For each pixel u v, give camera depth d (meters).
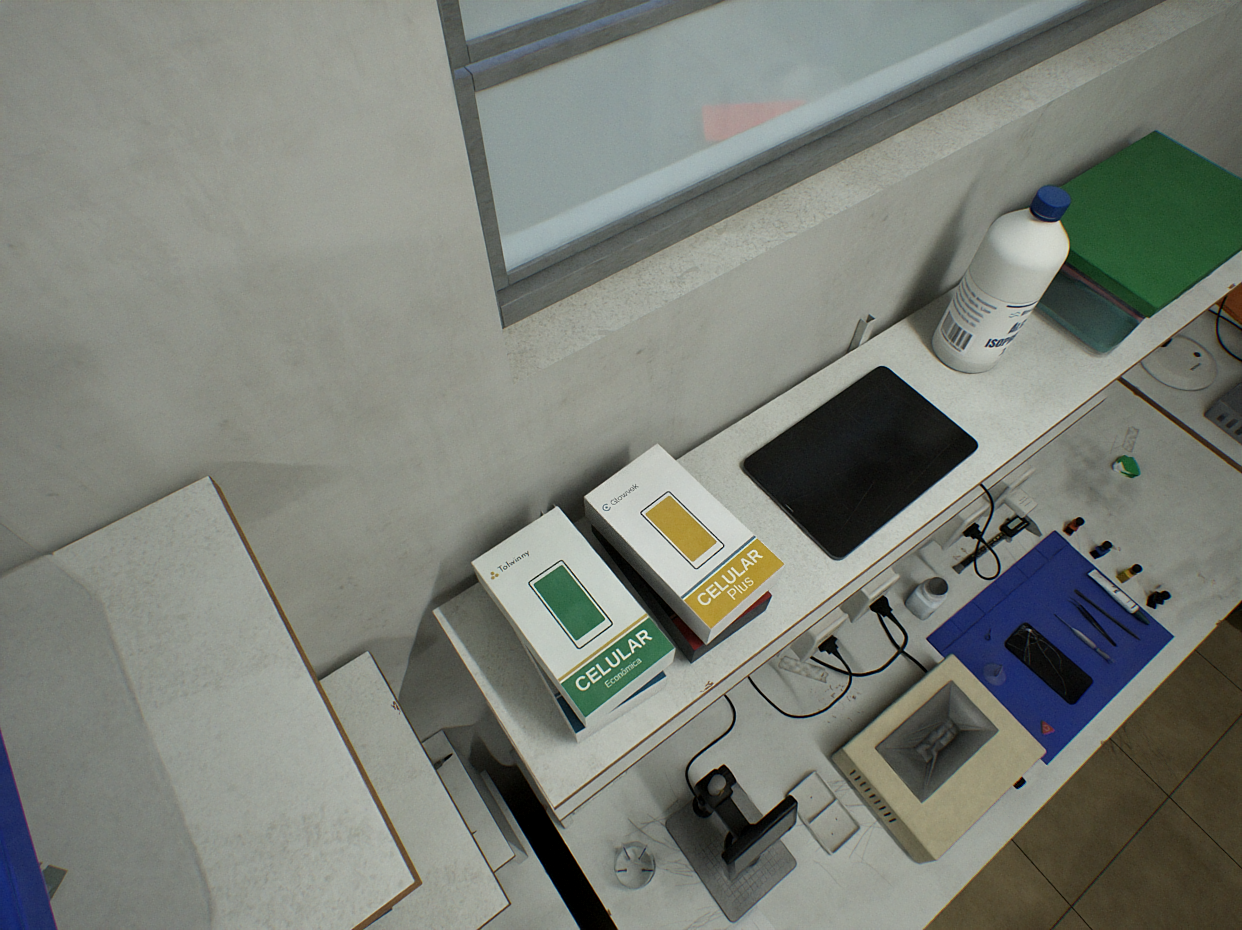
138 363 0.384
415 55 0.359
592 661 0.624
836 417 0.882
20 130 0.286
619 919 1.229
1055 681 1.451
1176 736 2.179
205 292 0.379
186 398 0.416
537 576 0.663
